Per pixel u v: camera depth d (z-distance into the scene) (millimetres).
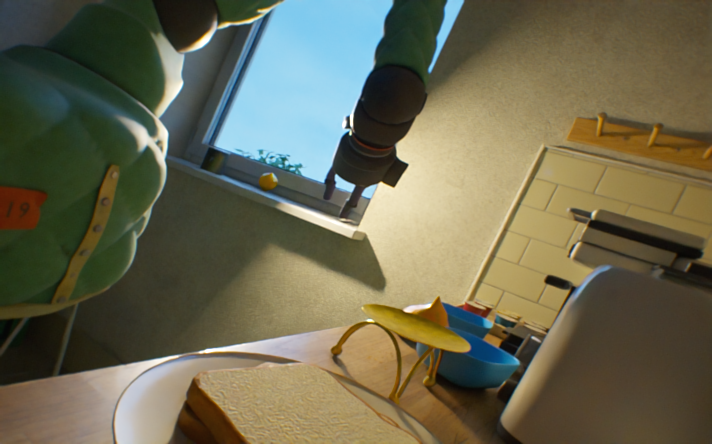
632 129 954
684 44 945
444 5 585
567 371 342
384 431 258
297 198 1589
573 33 1047
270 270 1351
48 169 391
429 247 1141
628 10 1000
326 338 489
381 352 506
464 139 1134
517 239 1040
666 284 321
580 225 984
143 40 523
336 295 1242
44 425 215
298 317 1288
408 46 534
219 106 1798
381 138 586
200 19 581
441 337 425
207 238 1480
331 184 718
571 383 337
